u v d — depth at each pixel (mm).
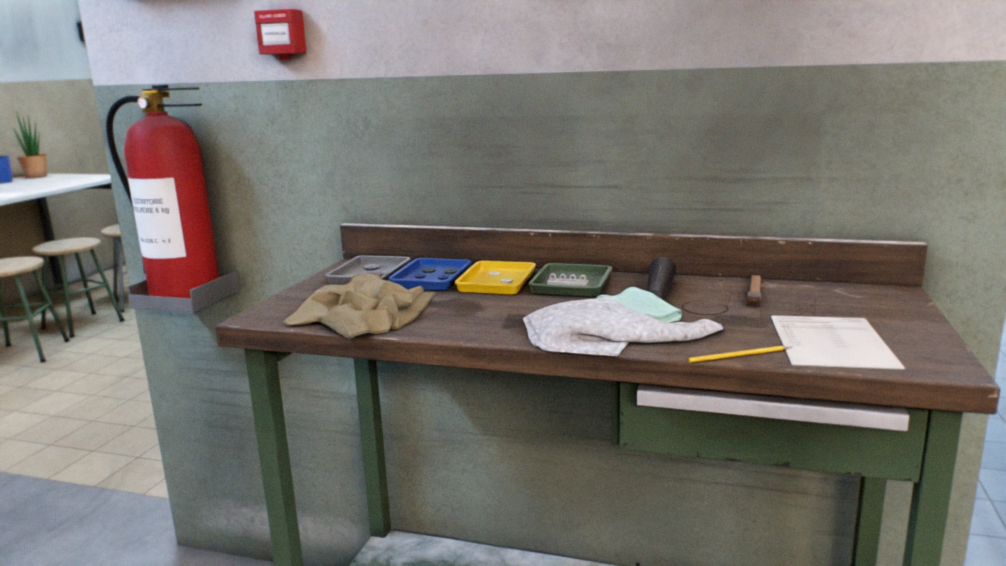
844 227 1429
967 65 1298
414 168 1647
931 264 1404
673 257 1509
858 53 1341
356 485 1942
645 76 1455
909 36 1311
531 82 1521
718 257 1483
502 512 1836
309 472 1974
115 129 1843
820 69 1365
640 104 1472
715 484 1654
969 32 1284
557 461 1752
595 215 1561
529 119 1543
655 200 1517
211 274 1778
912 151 1360
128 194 1769
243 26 1667
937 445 1043
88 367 3546
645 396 1118
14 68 4538
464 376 1759
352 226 1697
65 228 4945
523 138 1558
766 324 1224
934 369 1032
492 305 1364
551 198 1577
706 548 1705
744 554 1682
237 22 1669
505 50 1518
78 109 4994
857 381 1019
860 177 1397
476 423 1786
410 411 1829
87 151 5081
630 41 1445
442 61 1561
